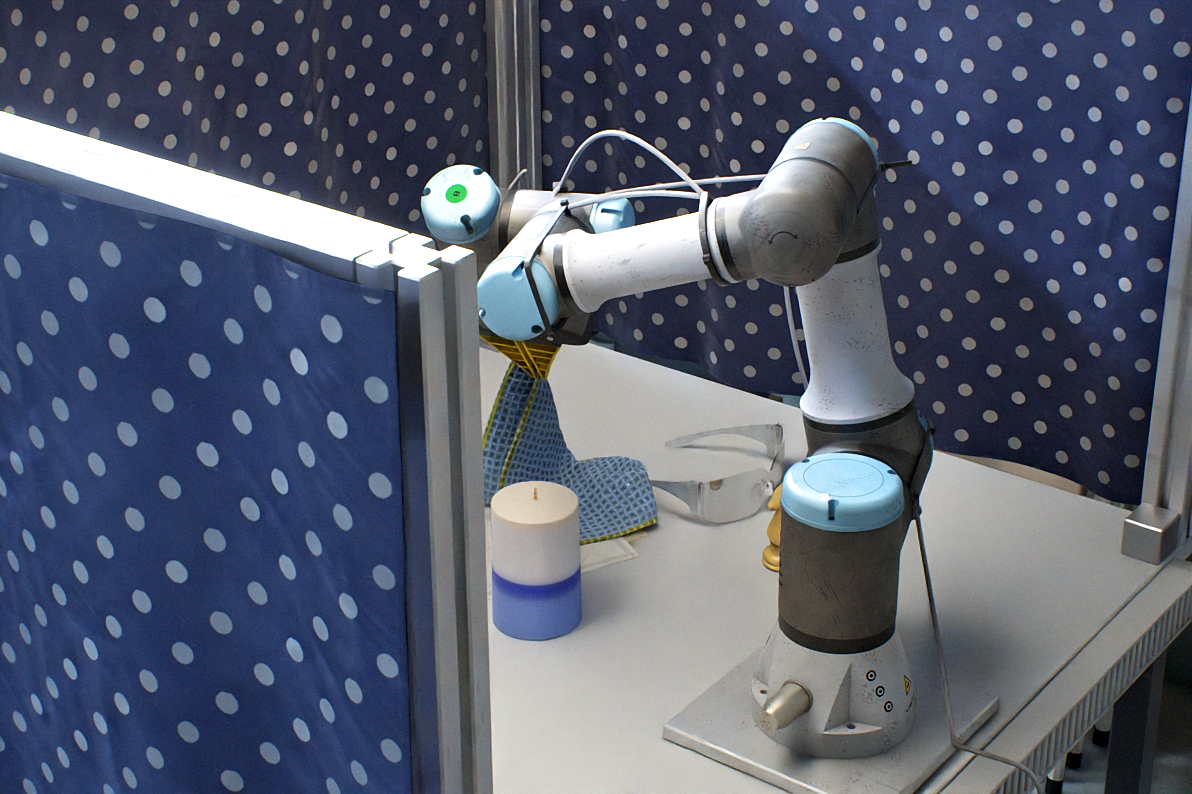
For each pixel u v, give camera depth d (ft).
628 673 5.790
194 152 6.400
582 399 7.273
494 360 7.552
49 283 3.577
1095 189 6.327
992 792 5.347
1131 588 6.176
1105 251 6.370
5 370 3.760
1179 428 6.230
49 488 3.796
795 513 5.215
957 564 6.295
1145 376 6.423
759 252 5.049
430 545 3.357
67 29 5.934
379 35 6.952
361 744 3.519
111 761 3.982
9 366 3.744
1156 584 6.214
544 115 7.489
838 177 5.142
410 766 3.466
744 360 7.297
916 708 5.565
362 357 3.191
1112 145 6.237
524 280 5.215
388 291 3.120
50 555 3.879
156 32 6.159
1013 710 5.634
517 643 5.924
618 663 5.833
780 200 4.994
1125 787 6.788
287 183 6.760
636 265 5.193
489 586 6.172
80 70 6.013
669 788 5.336
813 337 5.475
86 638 3.891
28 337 3.669
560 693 5.707
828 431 5.517
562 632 5.946
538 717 5.609
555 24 7.325
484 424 7.110
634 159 7.314
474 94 7.360
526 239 5.369
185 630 3.709
